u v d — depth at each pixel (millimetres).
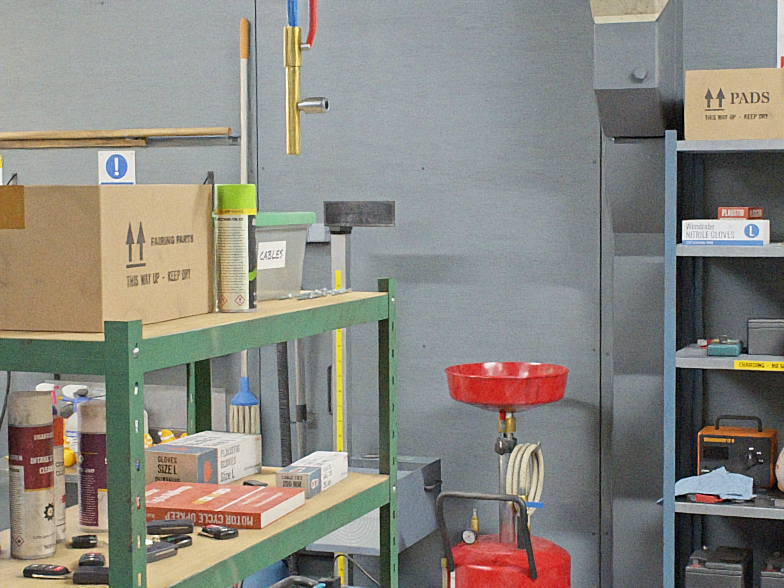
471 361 5203
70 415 5648
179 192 2319
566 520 5121
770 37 4790
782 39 4774
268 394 5480
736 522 4923
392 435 2878
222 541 2364
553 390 4722
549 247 5082
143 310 2213
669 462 4501
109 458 2009
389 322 2853
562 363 5092
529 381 4667
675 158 4438
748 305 4866
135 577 2014
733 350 4482
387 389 2899
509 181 5116
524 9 5061
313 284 5391
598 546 5088
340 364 5161
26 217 2126
